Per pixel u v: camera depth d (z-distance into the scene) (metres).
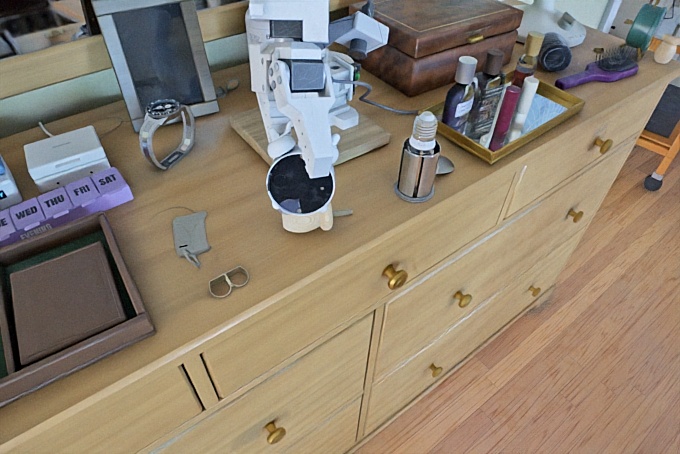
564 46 0.777
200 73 0.642
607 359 1.300
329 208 0.485
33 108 0.670
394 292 0.651
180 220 0.514
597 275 1.532
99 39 0.602
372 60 0.769
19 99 0.651
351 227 0.514
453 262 0.723
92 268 0.430
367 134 0.617
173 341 0.404
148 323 0.394
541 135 0.661
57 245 0.472
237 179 0.571
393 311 0.688
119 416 0.420
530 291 1.237
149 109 0.543
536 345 1.332
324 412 0.772
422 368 1.002
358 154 0.607
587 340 1.346
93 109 0.689
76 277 0.421
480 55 0.769
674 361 1.295
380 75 0.768
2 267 0.444
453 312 0.890
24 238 0.477
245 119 0.639
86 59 0.606
